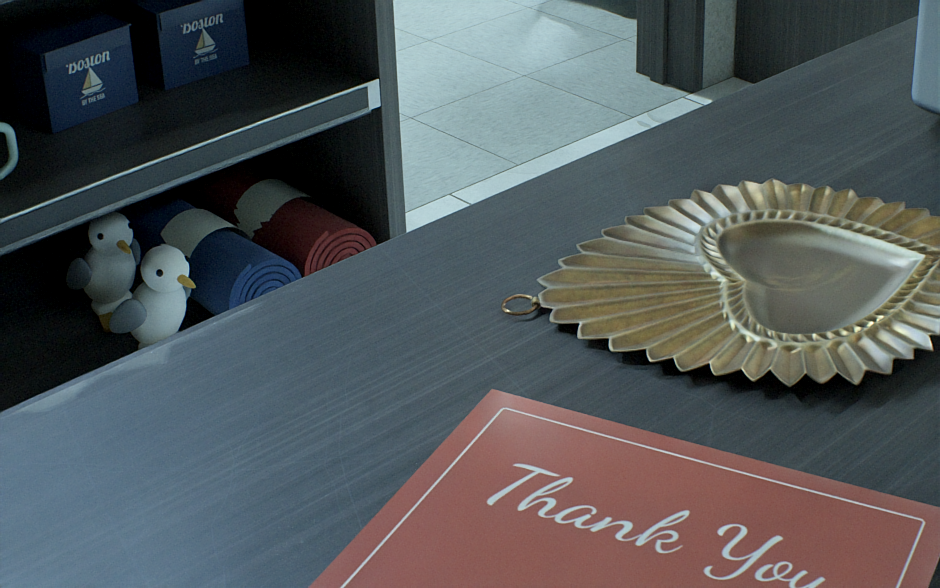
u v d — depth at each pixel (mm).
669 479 350
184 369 404
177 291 1814
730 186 478
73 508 350
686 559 324
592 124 2754
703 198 474
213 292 1860
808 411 377
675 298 424
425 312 427
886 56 599
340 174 2001
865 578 315
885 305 409
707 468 353
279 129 1766
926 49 517
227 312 431
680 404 382
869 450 361
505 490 349
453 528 337
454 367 401
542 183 499
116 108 1816
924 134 528
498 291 436
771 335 401
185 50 1862
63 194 1590
